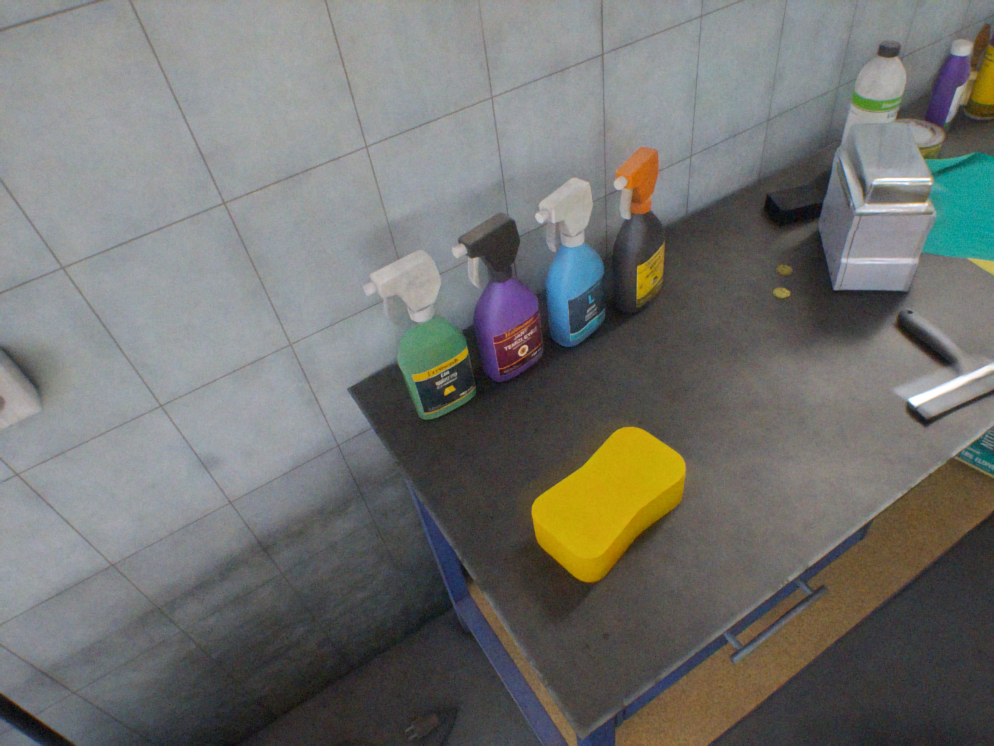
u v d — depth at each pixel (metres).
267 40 0.802
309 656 1.579
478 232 0.947
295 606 1.445
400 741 1.594
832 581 1.556
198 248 0.900
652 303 1.215
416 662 1.717
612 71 1.095
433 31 0.902
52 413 0.920
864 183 1.057
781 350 1.105
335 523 1.361
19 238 0.780
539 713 1.436
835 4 1.281
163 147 0.808
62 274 0.827
